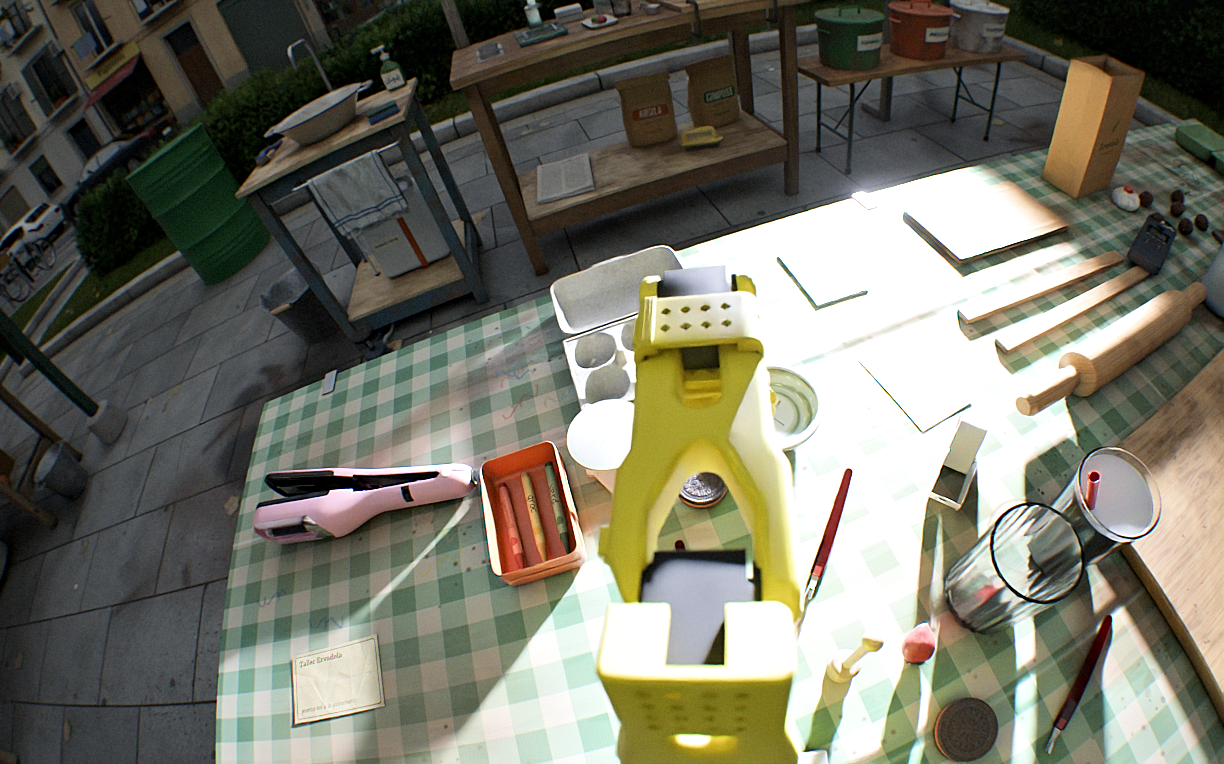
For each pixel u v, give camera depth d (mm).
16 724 856
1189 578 240
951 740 243
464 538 433
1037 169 634
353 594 412
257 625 400
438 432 522
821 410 421
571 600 379
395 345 1777
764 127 1867
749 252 615
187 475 1591
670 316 207
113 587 1283
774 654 110
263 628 398
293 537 456
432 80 3516
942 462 357
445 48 3318
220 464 1589
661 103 1797
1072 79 487
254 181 1290
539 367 556
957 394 424
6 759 685
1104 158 532
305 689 352
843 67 1665
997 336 455
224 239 2558
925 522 358
